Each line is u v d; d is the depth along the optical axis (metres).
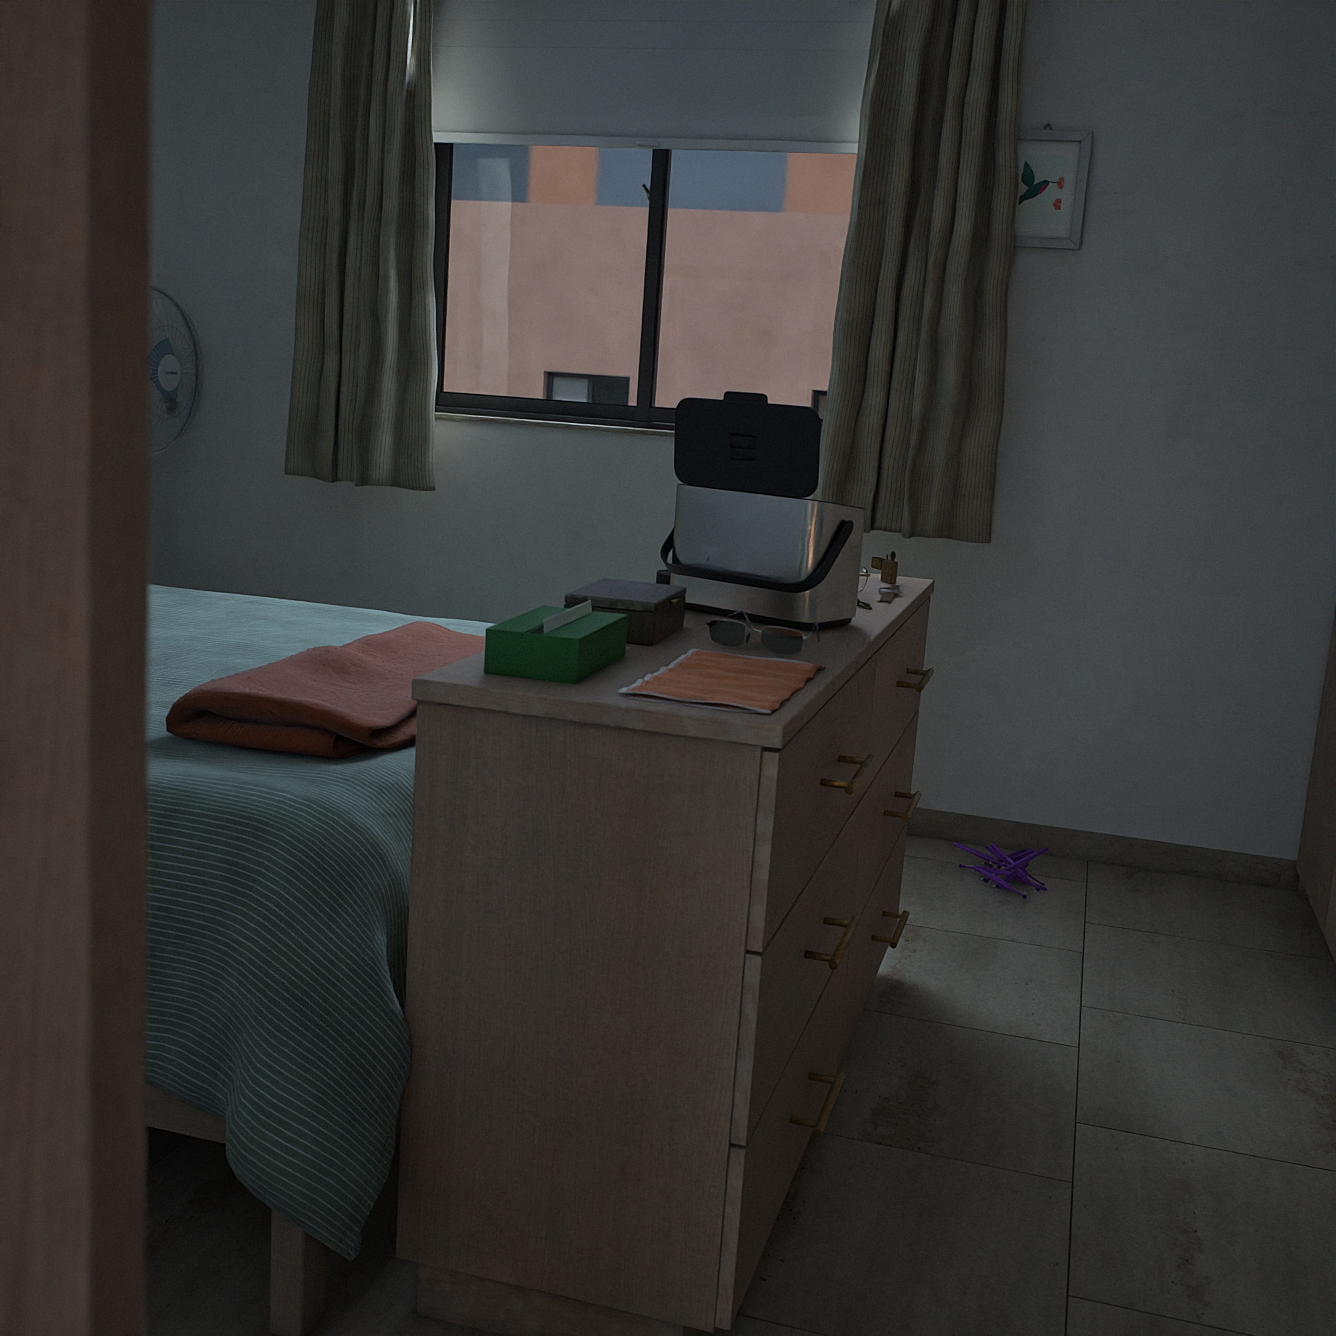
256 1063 1.574
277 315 4.083
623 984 1.598
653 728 1.534
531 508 3.969
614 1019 1.607
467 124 3.833
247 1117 1.563
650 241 3.835
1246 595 3.513
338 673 2.274
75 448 0.521
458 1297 1.741
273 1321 1.701
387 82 3.754
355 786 1.819
